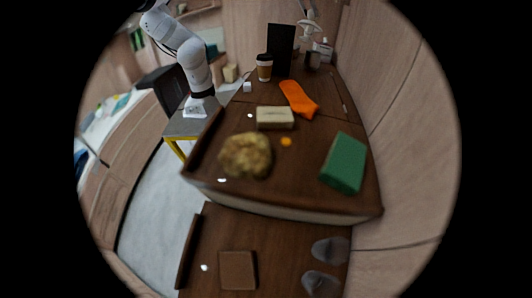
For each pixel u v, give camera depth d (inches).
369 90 13.91
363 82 15.39
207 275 9.83
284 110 13.84
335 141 11.28
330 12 20.61
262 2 21.86
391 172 9.14
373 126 13.06
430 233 3.23
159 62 73.66
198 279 9.36
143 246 25.96
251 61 72.36
